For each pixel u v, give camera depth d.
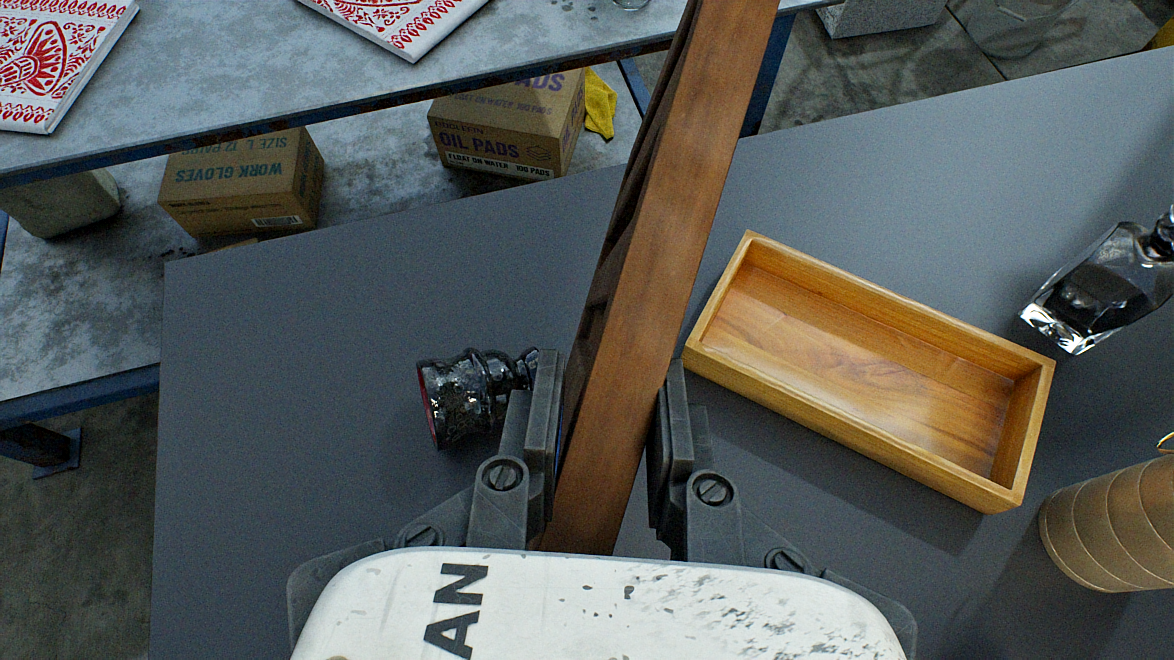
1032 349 0.631
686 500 0.138
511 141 1.360
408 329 0.646
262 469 0.581
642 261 0.163
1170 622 0.519
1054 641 0.514
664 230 0.163
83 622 1.278
